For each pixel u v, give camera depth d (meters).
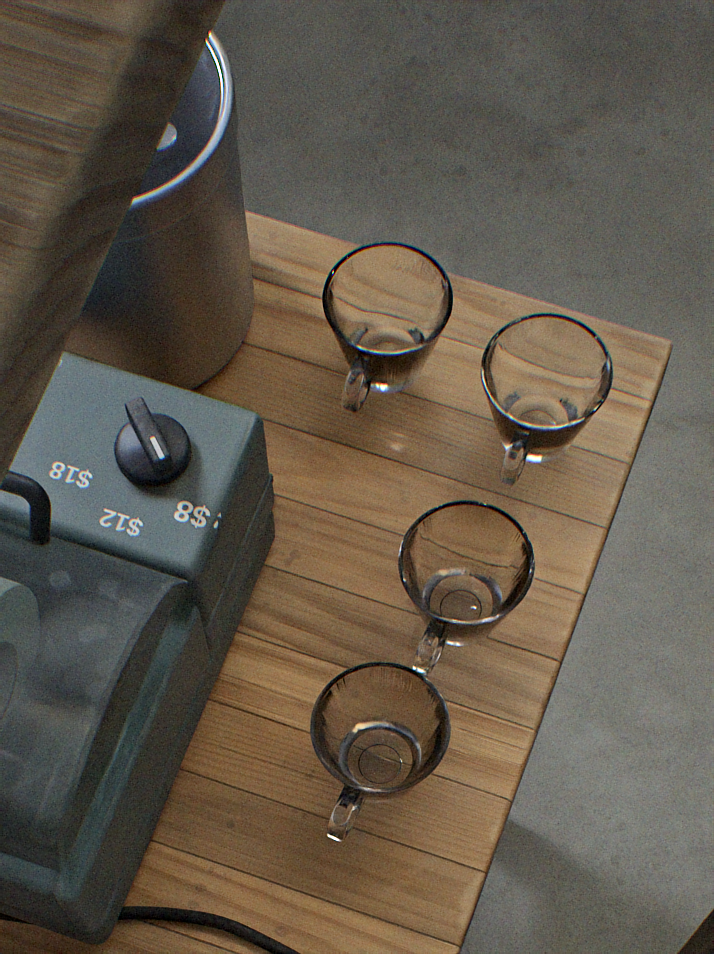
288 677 0.850
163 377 0.866
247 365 0.897
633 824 1.645
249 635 0.857
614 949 1.612
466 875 0.823
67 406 0.751
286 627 0.858
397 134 1.855
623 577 1.714
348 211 1.830
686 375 1.775
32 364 0.186
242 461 0.746
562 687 1.683
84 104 0.182
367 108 1.864
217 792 0.834
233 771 0.837
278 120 1.861
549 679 0.850
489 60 1.880
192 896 0.821
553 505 0.875
